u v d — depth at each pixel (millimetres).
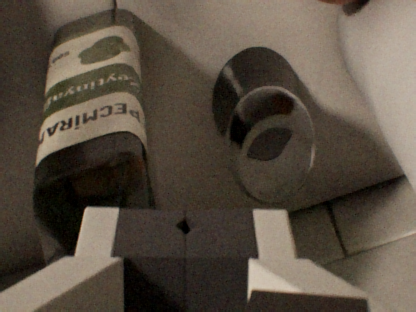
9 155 697
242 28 687
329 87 708
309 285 114
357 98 713
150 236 128
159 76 691
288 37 693
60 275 116
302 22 691
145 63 687
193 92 698
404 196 720
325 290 113
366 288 642
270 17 687
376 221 703
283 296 91
